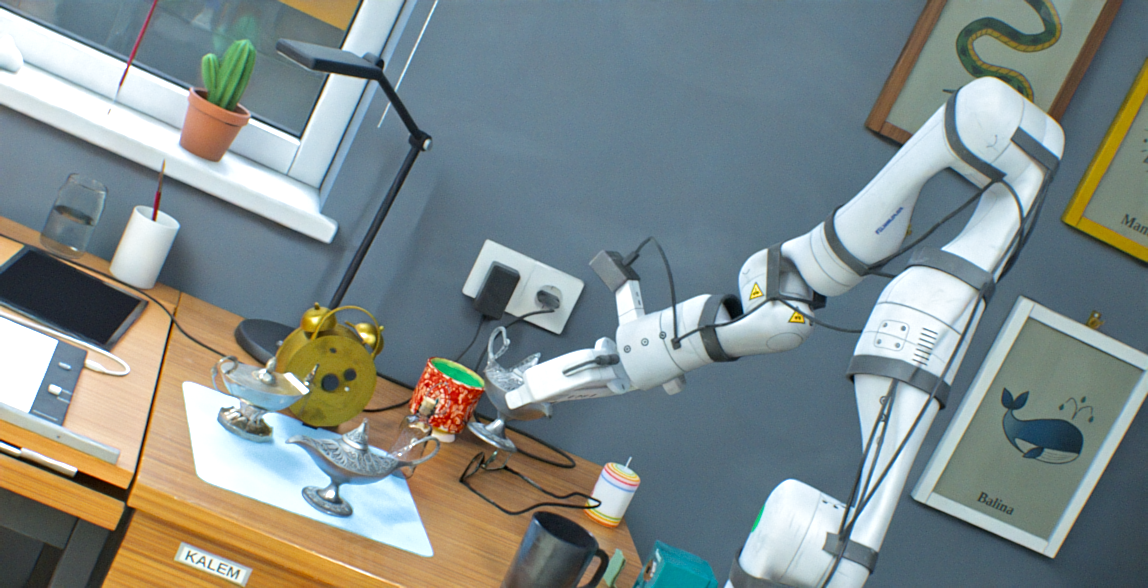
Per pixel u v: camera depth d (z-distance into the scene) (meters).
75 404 2.137
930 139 1.849
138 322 2.483
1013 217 1.816
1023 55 2.747
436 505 2.371
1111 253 2.865
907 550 2.964
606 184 2.740
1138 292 2.888
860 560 1.720
